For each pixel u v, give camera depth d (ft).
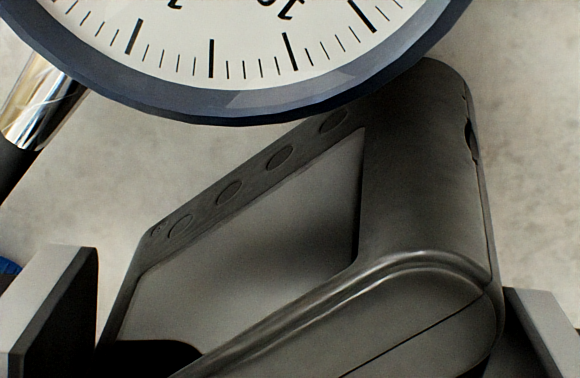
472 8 0.460
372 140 0.409
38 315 0.356
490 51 0.469
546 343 0.375
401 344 0.336
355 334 0.336
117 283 0.560
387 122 0.413
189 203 0.513
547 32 0.462
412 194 0.356
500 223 0.516
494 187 0.506
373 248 0.337
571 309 0.539
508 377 0.404
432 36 0.369
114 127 0.510
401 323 0.331
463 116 0.426
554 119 0.484
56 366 0.377
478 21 0.462
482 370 0.408
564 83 0.474
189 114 0.389
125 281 0.491
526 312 0.404
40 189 0.533
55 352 0.373
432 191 0.357
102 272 0.557
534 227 0.515
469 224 0.346
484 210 0.368
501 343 0.422
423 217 0.341
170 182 0.523
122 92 0.389
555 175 0.499
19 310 0.358
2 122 0.445
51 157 0.522
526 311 0.405
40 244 0.552
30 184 0.532
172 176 0.521
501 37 0.465
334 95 0.379
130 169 0.521
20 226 0.547
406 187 0.361
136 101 0.389
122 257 0.551
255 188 0.462
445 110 0.419
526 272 0.530
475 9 0.460
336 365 0.343
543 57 0.468
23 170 0.462
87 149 0.518
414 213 0.344
